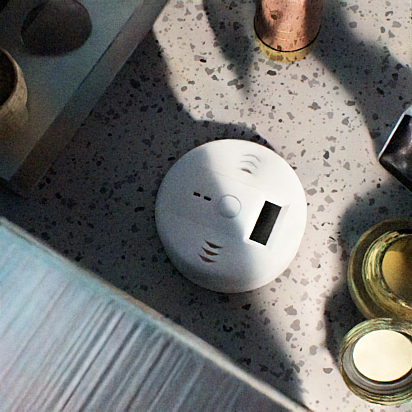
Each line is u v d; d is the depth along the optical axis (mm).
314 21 452
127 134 481
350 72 488
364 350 410
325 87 485
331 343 430
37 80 452
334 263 446
